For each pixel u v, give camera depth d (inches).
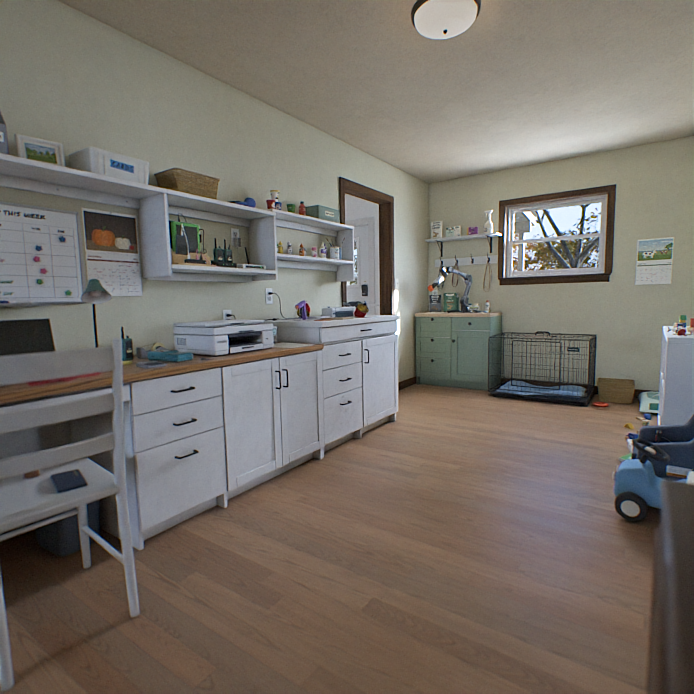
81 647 52.37
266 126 123.24
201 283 107.76
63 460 50.35
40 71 77.90
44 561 70.14
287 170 131.03
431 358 201.41
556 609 57.10
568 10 85.24
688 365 102.16
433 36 87.23
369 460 111.22
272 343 100.30
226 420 85.29
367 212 233.46
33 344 73.84
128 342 84.74
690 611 17.83
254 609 58.24
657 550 26.13
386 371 138.06
